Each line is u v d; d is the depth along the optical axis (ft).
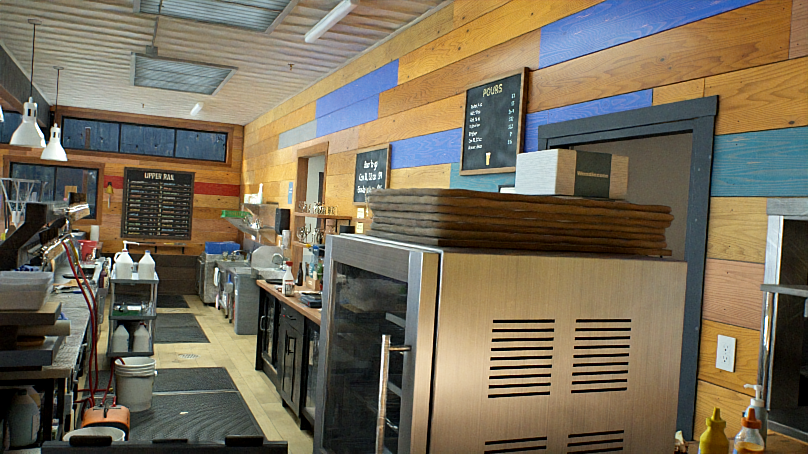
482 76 13.149
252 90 27.486
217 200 39.653
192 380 20.428
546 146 10.977
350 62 21.102
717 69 7.879
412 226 3.892
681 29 8.429
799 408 7.108
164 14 16.810
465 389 3.209
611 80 9.608
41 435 12.177
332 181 22.294
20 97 26.271
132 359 17.857
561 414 3.431
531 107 11.486
